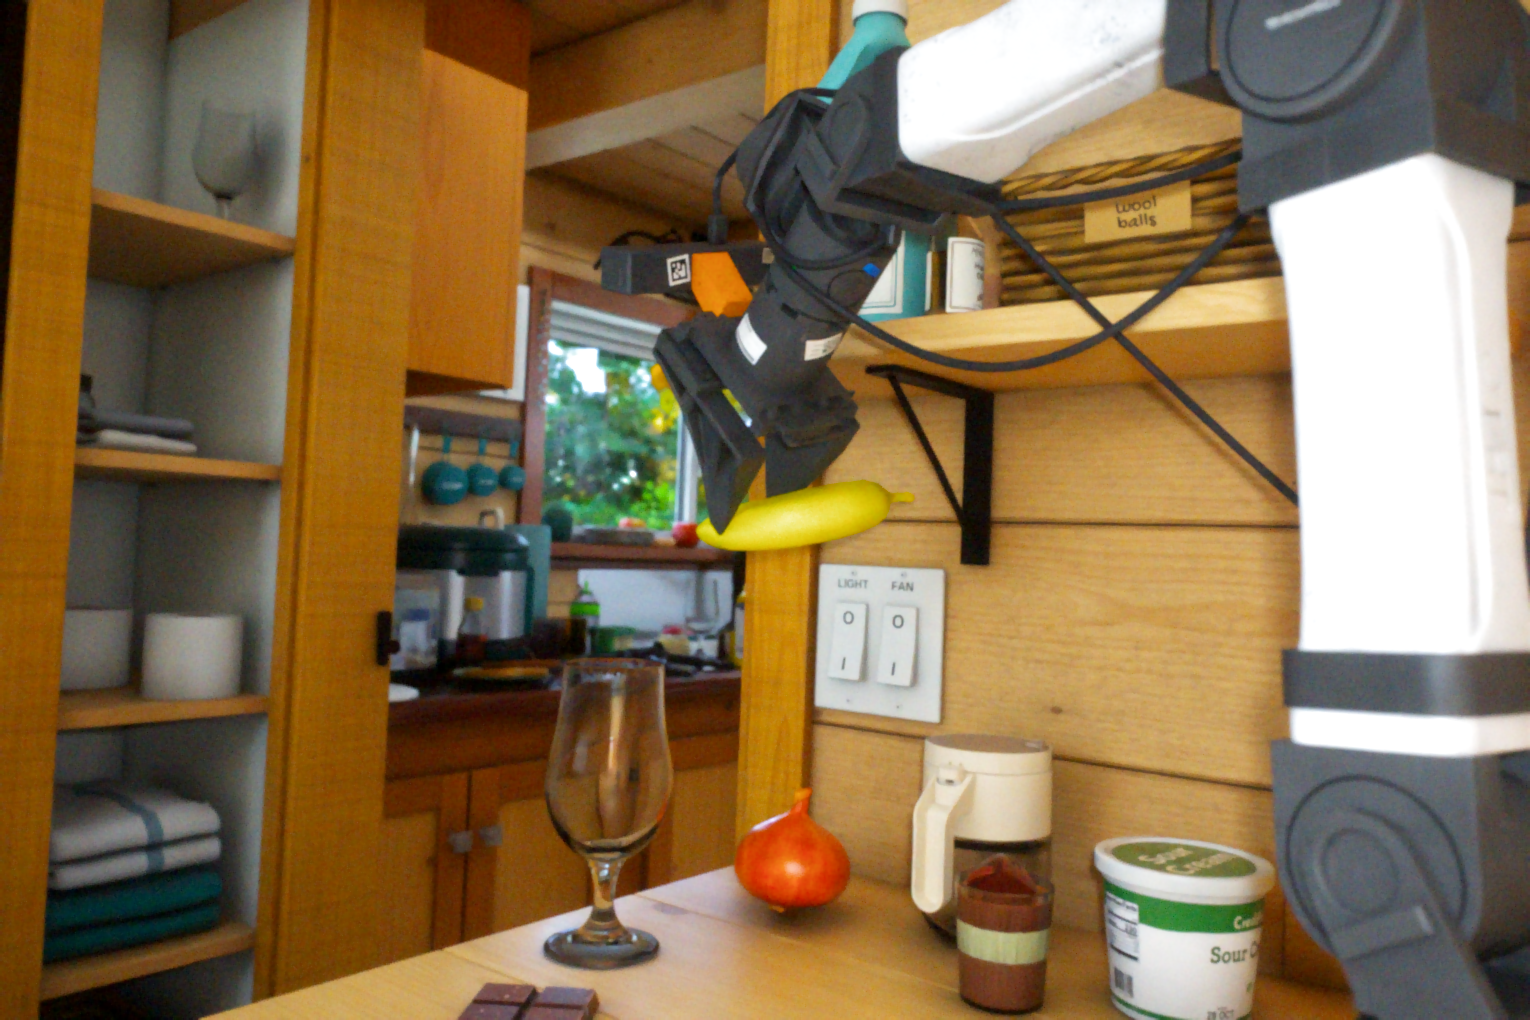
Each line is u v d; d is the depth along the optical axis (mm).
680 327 690
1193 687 761
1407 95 349
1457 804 326
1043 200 570
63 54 1226
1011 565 846
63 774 1651
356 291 1483
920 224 625
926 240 778
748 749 970
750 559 993
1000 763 730
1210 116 775
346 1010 608
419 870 1772
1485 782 326
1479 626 341
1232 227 485
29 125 1201
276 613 1446
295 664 1431
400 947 1746
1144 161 649
